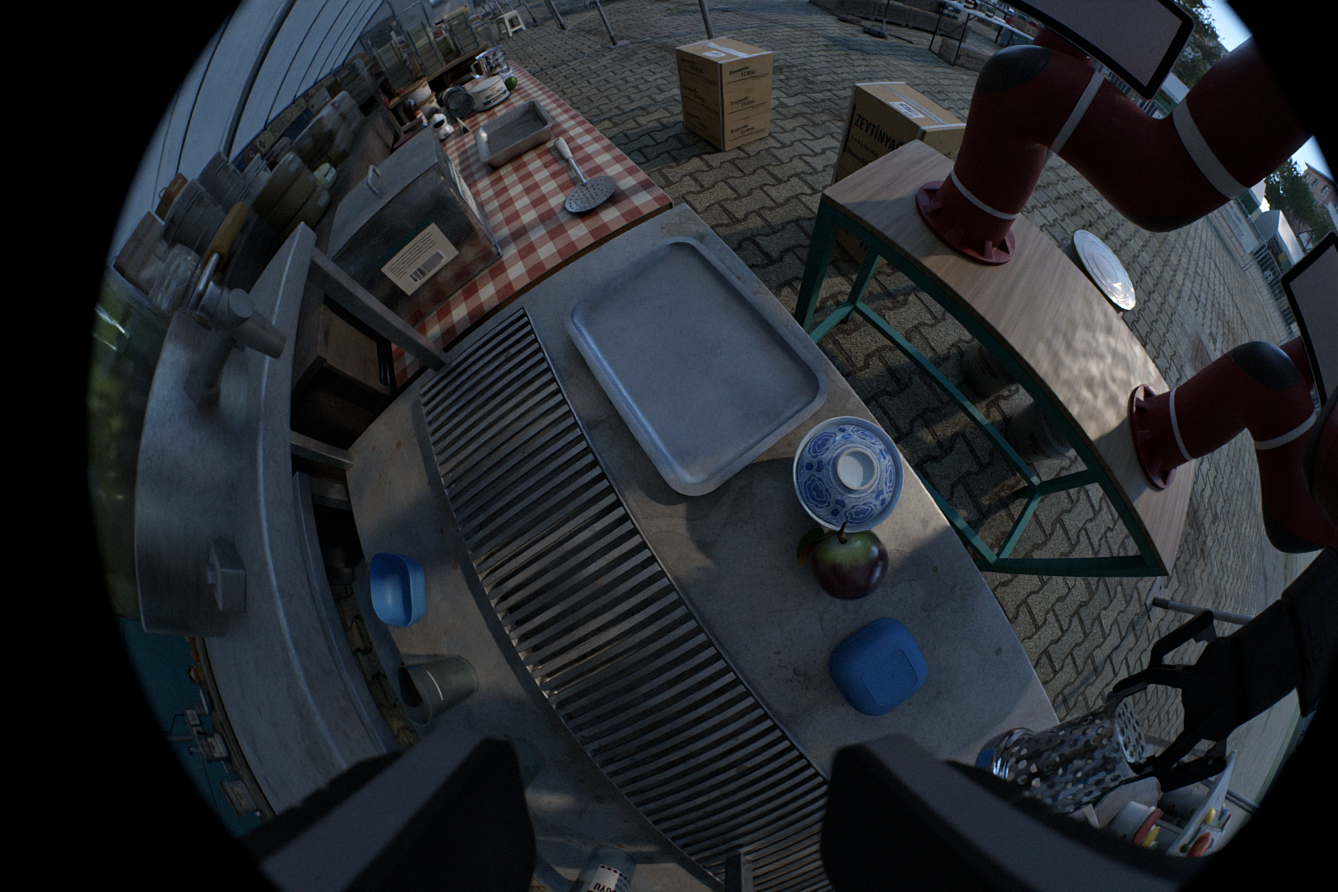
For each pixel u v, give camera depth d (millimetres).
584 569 356
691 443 418
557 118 713
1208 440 260
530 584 350
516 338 434
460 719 316
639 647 355
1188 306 1494
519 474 384
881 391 1269
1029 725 298
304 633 80
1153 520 370
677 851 268
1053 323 474
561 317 473
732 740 302
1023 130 267
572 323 449
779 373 440
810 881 227
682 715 314
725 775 288
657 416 427
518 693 335
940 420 1233
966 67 2370
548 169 637
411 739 852
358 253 339
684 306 468
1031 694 314
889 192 547
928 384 1275
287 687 58
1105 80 134
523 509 376
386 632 579
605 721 307
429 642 346
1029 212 1600
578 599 346
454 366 428
